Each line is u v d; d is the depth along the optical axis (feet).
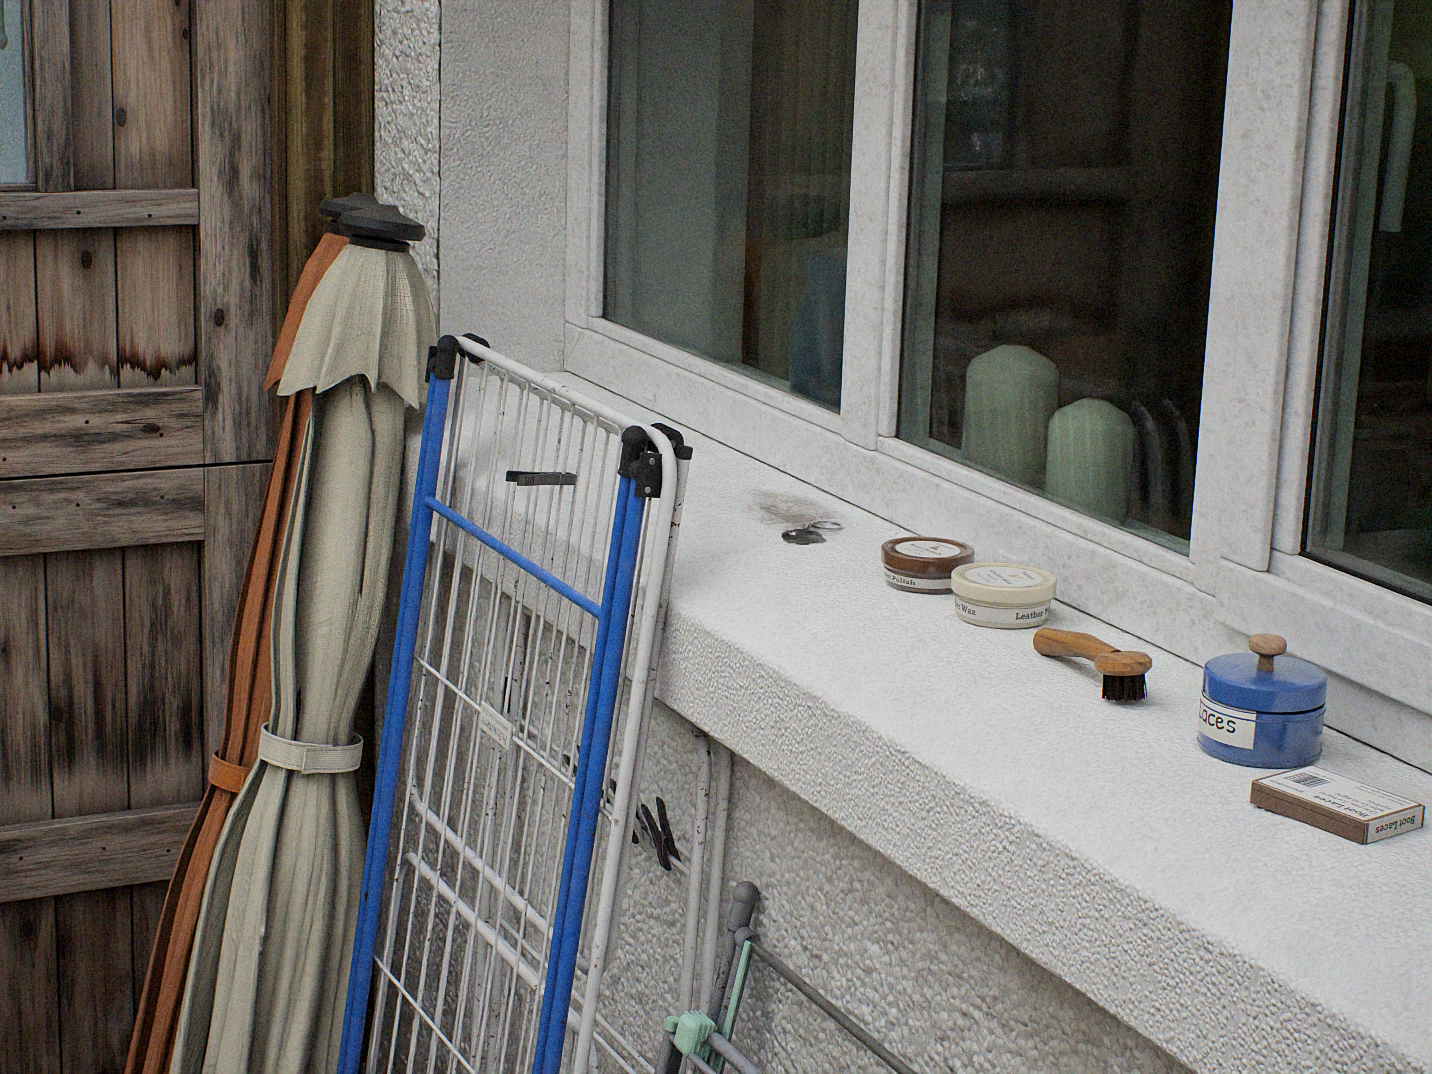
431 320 9.582
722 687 7.343
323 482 9.569
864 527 7.896
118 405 10.373
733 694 7.282
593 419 8.094
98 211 10.165
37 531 10.349
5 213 10.011
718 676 7.361
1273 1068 5.172
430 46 9.766
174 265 10.420
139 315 10.406
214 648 10.789
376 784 9.296
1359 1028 4.925
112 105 10.171
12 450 10.230
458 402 9.119
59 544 10.401
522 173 9.942
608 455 8.756
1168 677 6.491
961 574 6.959
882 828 6.558
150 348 10.457
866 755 6.604
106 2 10.062
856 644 6.945
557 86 9.921
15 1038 10.898
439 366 8.938
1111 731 6.091
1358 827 5.387
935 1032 6.891
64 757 10.704
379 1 10.243
